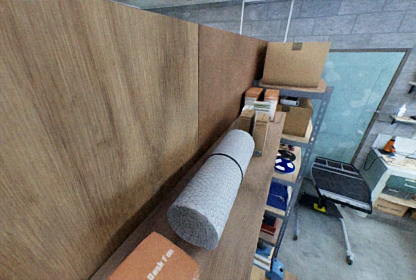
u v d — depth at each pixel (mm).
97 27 221
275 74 1084
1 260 188
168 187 461
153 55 315
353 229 2221
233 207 421
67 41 197
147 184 379
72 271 264
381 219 2313
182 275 167
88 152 245
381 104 2241
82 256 273
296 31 2330
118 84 264
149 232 362
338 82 2344
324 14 2151
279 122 907
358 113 2381
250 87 1117
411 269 1840
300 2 2204
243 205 426
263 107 793
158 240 197
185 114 460
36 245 214
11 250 194
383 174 2085
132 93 291
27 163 188
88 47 216
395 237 2148
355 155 2590
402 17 1902
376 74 2156
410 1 1834
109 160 278
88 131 238
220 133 760
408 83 2073
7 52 160
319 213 2418
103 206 287
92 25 216
